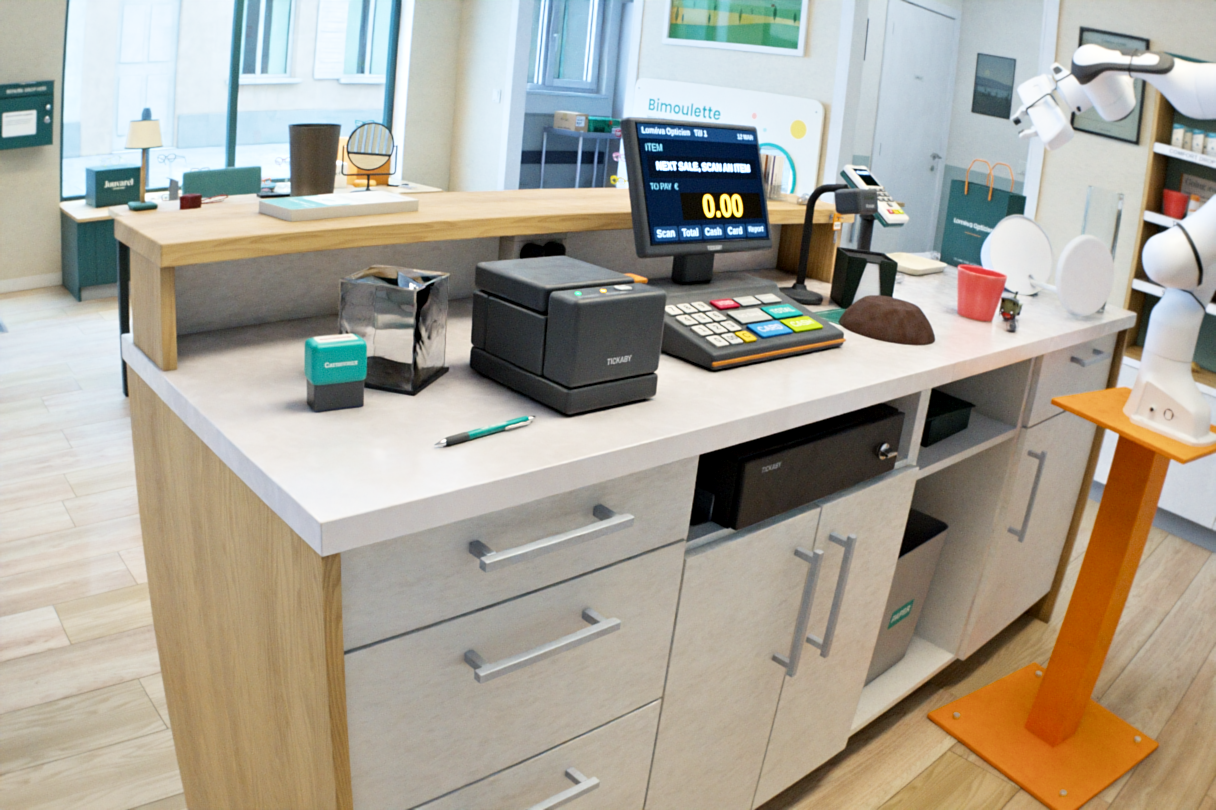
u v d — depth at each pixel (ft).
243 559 3.313
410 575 3.118
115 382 12.173
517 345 3.774
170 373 3.724
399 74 20.850
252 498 3.126
